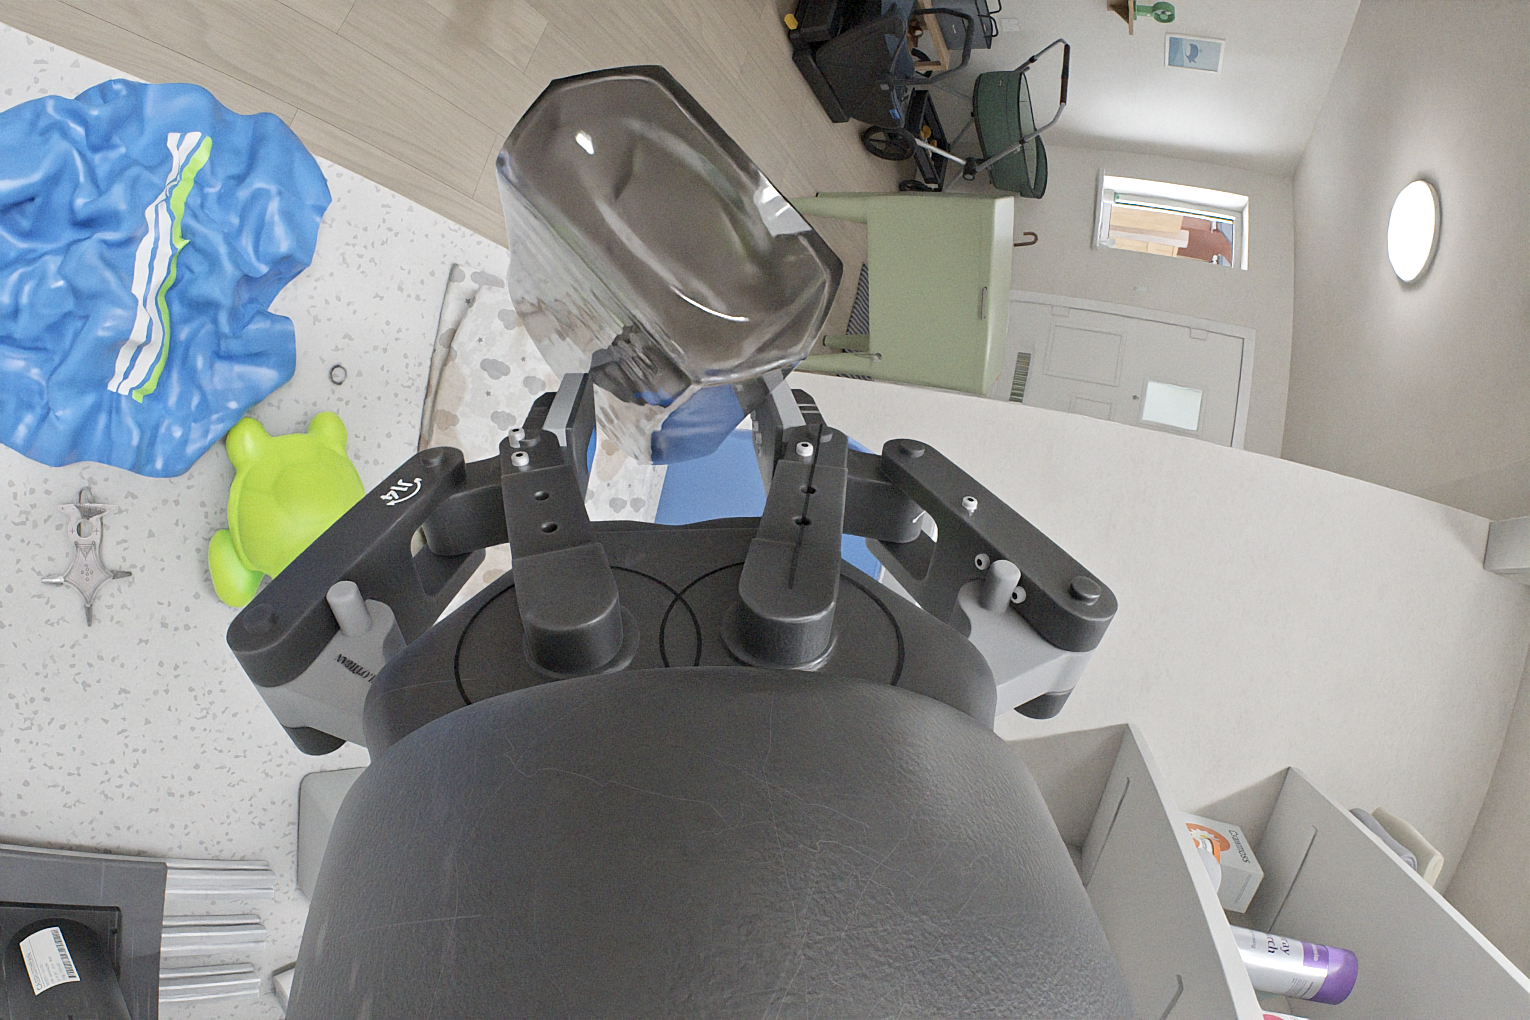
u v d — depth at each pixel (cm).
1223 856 74.3
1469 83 70.4
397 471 10.4
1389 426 137.0
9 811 14.9
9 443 14.6
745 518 10.2
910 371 234.4
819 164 244.5
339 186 27.0
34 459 15.4
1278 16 149.6
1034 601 9.0
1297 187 233.5
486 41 104.8
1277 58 171.6
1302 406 224.3
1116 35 206.2
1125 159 289.5
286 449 26.2
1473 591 69.1
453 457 10.9
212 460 25.1
